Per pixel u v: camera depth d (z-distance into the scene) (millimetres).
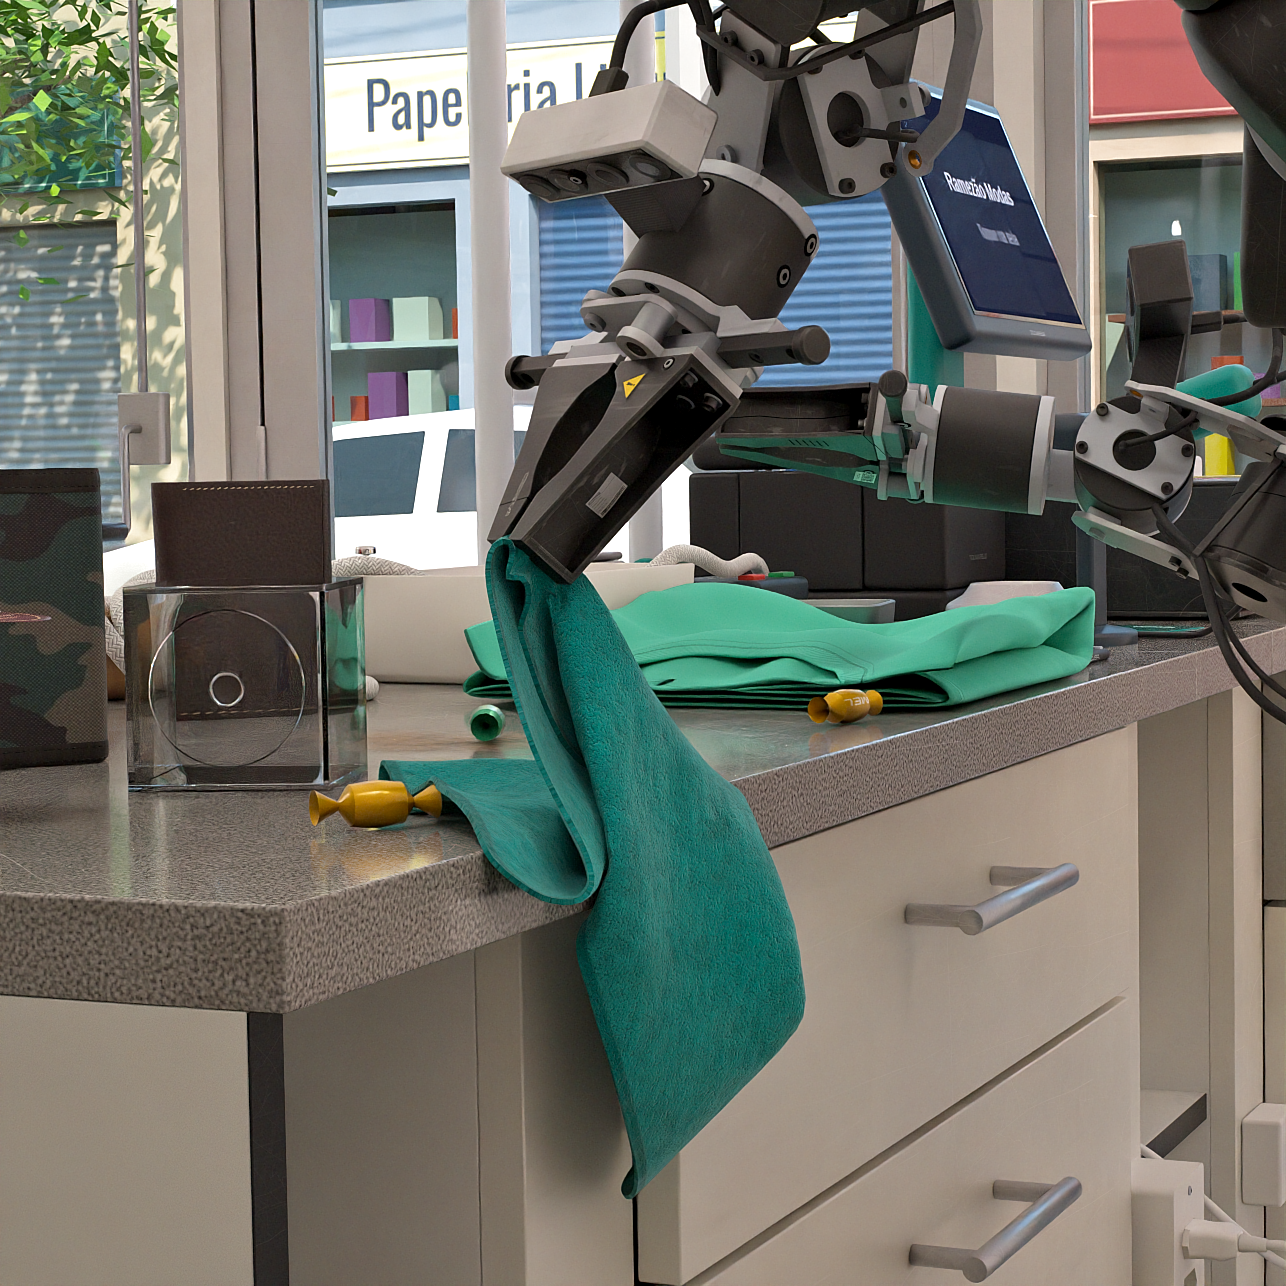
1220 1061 2030
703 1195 1110
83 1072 835
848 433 1368
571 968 1044
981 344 2237
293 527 1431
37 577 1195
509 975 1009
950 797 1382
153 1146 827
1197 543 2106
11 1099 846
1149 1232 1704
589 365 1040
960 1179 1401
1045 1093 1533
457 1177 1022
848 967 1255
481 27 2353
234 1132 816
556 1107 1034
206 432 4070
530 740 948
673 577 1716
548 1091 1028
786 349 971
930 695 1383
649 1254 1096
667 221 1024
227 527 1414
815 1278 1221
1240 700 2032
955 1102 1393
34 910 838
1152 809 2039
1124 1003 1679
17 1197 847
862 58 1053
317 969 822
